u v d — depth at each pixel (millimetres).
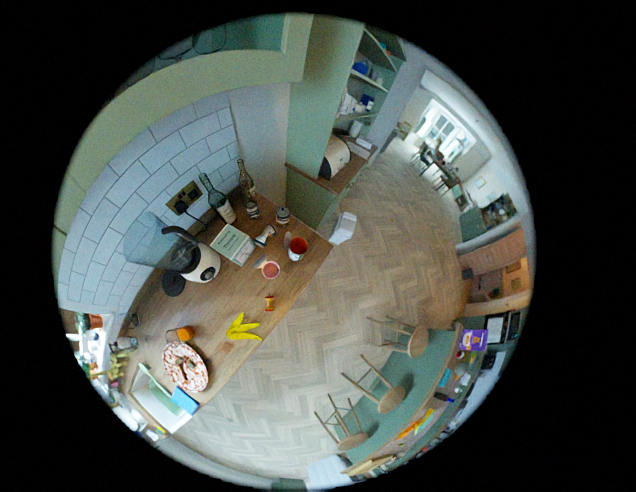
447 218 2348
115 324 260
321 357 1196
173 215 408
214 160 413
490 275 1167
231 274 534
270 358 1147
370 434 449
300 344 1228
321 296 1419
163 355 347
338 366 1169
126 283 310
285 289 539
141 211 276
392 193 2178
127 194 201
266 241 550
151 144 182
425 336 747
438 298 1558
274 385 1041
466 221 2176
